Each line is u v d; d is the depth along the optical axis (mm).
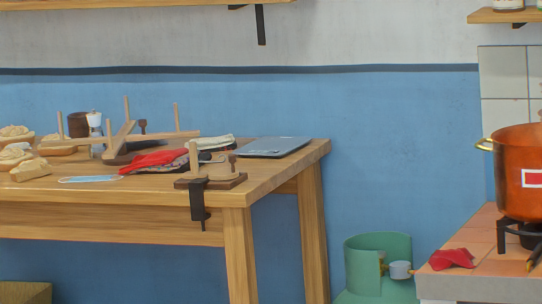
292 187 4708
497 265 3929
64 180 4435
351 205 4712
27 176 4471
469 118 4500
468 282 3882
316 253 4695
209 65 4789
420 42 4504
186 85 4836
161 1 4542
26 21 5009
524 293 3830
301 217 4686
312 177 4641
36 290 5014
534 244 4008
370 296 4314
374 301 4304
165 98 4876
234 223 4183
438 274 3909
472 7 4418
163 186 4267
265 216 4835
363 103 4618
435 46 4489
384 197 4663
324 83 4653
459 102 4500
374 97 4600
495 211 4417
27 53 5036
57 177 4479
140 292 5081
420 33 4497
